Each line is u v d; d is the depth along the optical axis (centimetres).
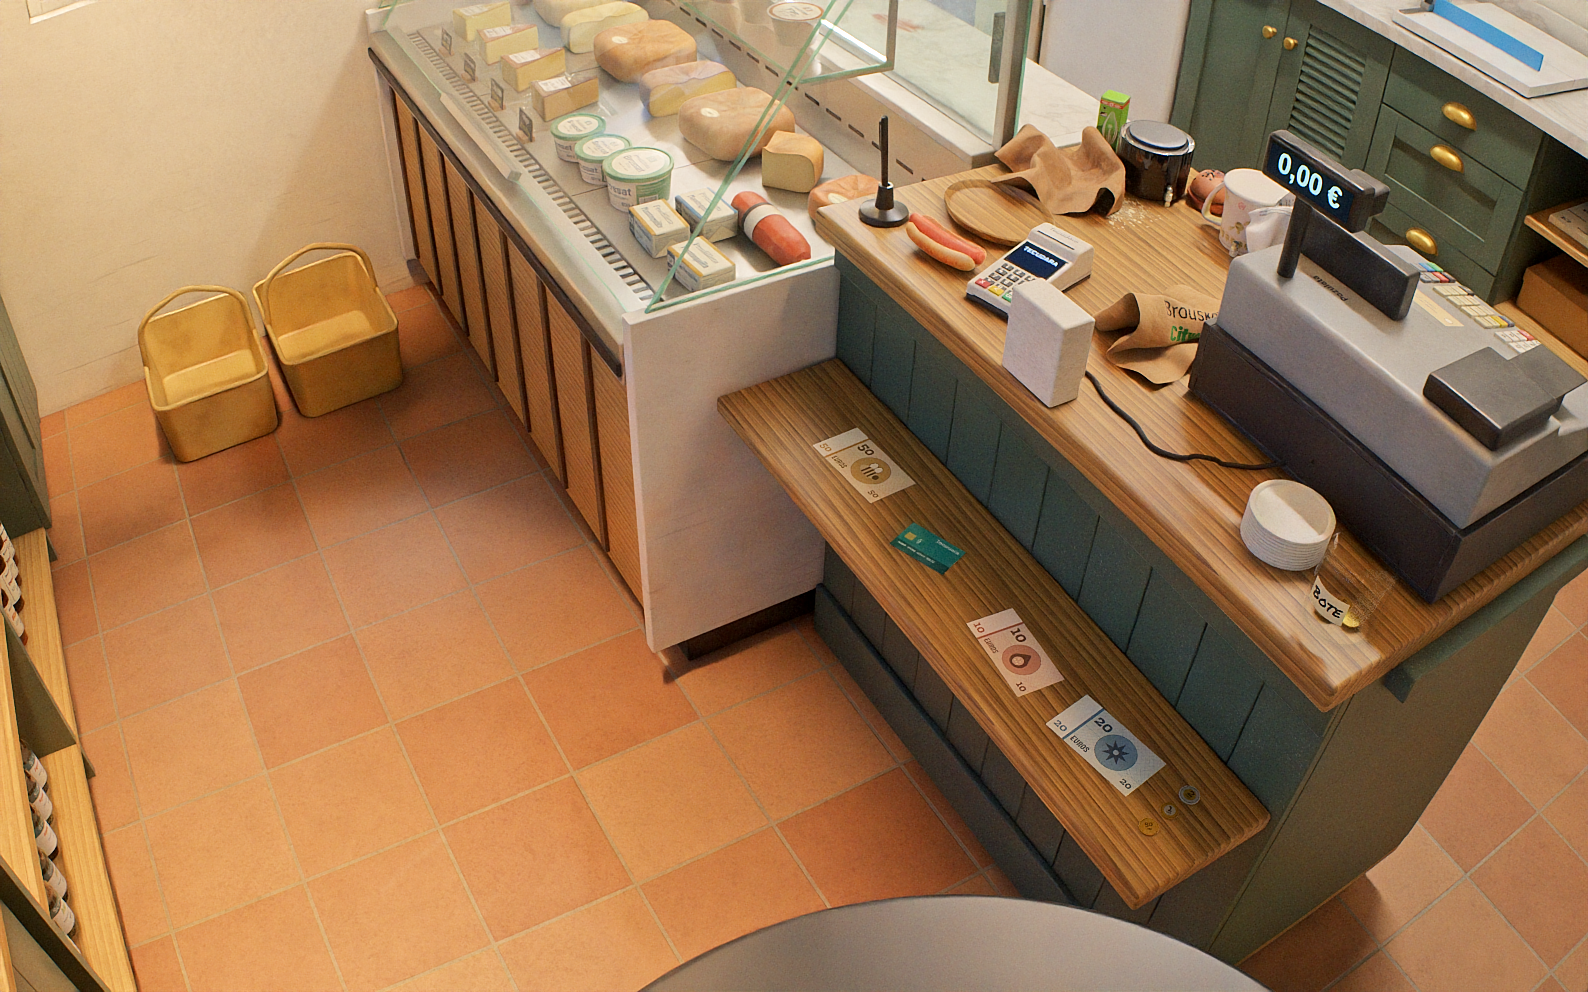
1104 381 150.7
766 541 221.1
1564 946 188.9
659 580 213.9
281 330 308.2
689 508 206.4
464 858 206.6
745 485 209.5
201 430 272.2
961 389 170.3
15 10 223.9
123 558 254.7
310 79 273.4
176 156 267.7
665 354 183.3
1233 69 305.9
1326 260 134.1
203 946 192.0
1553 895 196.6
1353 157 281.0
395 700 229.8
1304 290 131.7
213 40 254.4
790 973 113.9
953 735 208.4
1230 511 134.9
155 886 199.4
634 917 199.7
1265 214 163.4
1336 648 121.0
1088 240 173.8
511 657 237.5
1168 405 147.8
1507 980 185.5
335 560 254.8
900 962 114.6
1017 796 195.4
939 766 213.9
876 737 225.4
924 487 177.5
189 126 264.7
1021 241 169.6
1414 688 123.8
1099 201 182.0
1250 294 135.2
